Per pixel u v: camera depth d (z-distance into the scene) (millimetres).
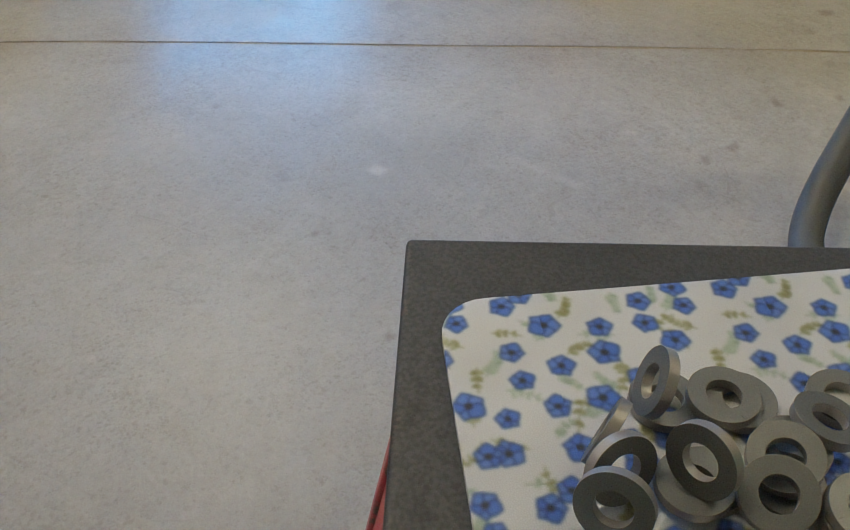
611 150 1499
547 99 1627
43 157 1492
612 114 1586
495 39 1806
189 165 1471
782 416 310
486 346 347
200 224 1352
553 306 364
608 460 281
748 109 1596
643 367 319
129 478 1002
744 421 308
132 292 1237
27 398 1091
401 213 1371
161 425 1060
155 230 1341
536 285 380
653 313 361
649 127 1552
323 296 1229
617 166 1463
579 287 379
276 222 1355
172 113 1595
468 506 297
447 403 331
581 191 1411
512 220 1356
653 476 301
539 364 340
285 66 1725
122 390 1101
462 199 1397
